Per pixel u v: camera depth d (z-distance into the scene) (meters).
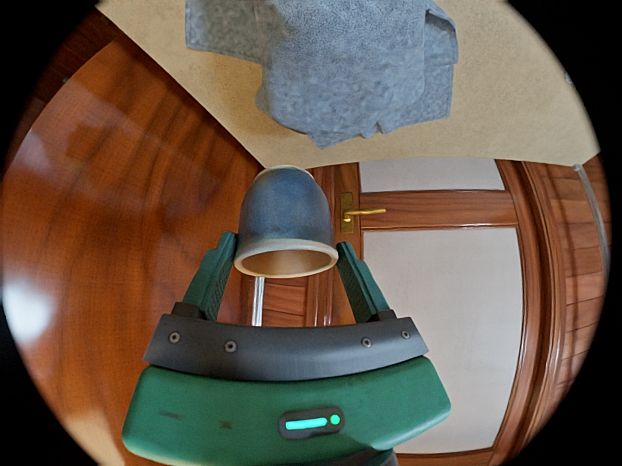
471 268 0.355
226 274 0.102
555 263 0.199
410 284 0.416
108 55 0.111
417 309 0.391
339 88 0.146
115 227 0.198
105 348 0.148
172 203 0.310
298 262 0.171
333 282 0.482
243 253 0.103
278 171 0.131
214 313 0.079
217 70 0.193
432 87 0.185
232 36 0.141
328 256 0.142
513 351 0.230
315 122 0.205
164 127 0.268
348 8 0.061
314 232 0.108
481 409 0.212
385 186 0.510
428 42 0.119
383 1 0.055
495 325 0.282
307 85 0.143
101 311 0.159
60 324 0.093
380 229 0.479
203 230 0.392
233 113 0.290
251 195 0.124
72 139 0.111
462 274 0.363
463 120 0.225
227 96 0.248
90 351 0.123
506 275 0.301
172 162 0.301
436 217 0.420
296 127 0.215
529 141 0.185
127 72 0.158
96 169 0.158
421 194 0.452
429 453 0.217
